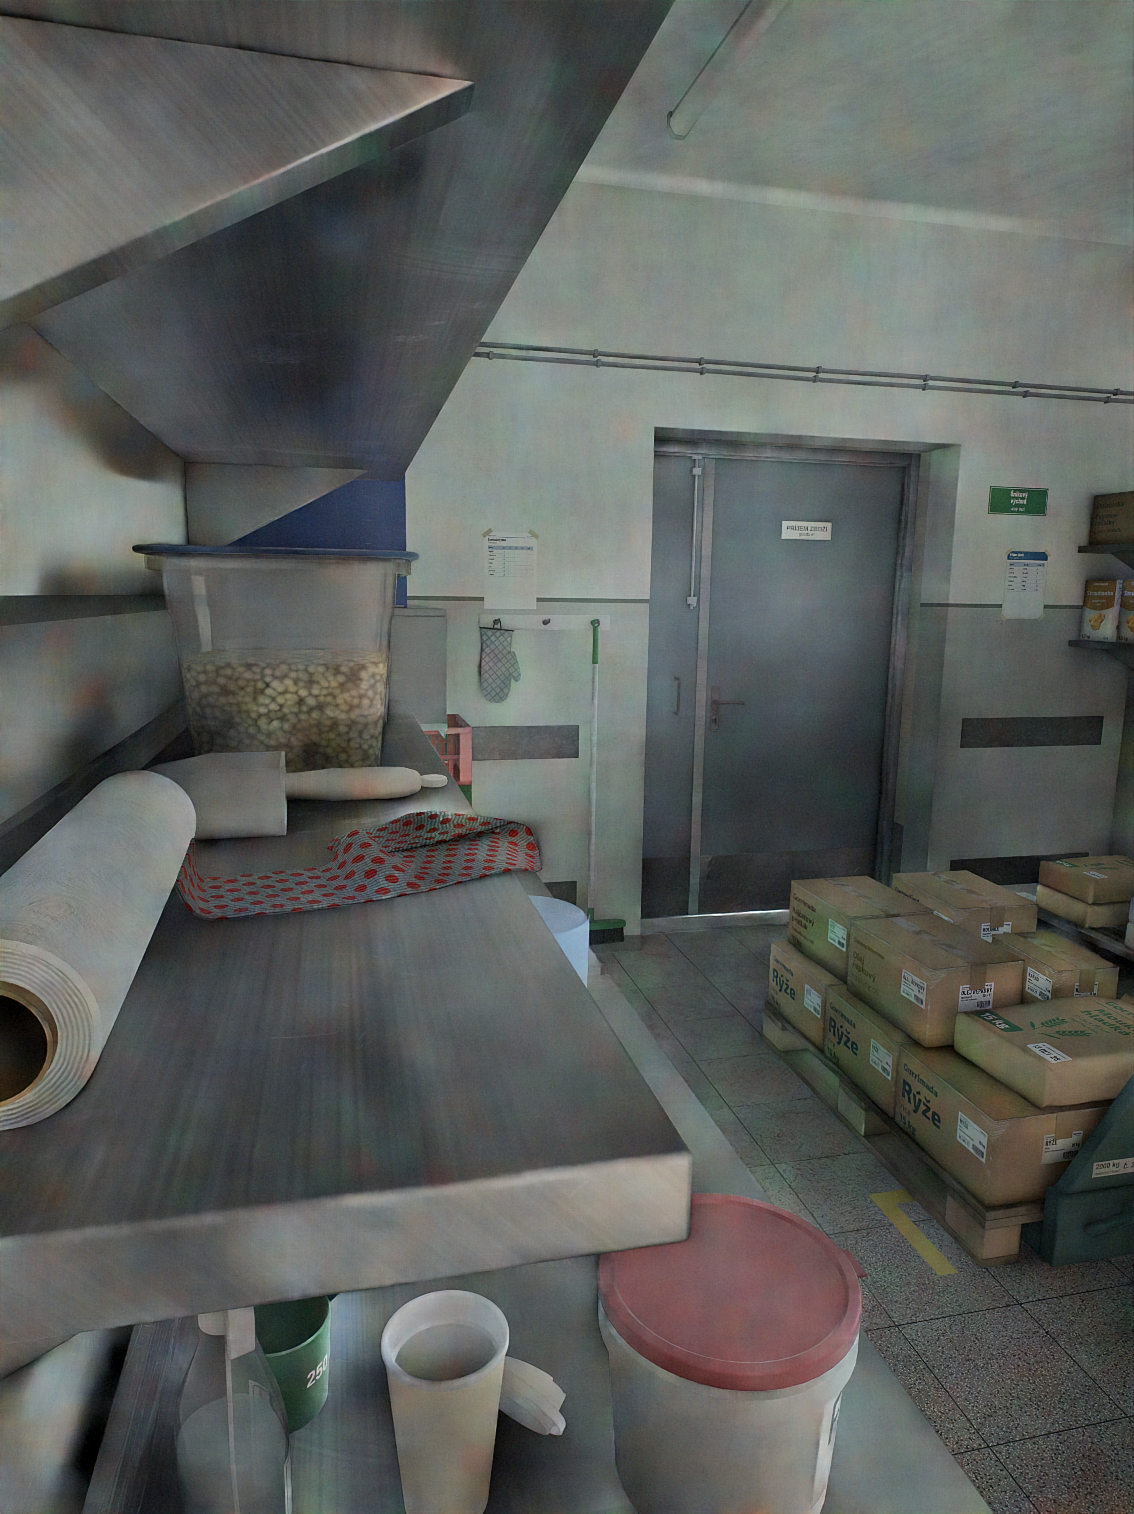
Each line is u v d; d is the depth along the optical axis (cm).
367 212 43.1
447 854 59.8
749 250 383.4
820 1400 64.3
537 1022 37.3
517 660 382.8
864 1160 266.5
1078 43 278.5
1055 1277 221.6
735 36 268.7
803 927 319.9
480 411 369.6
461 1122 30.1
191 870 51.2
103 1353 77.1
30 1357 35.6
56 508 70.0
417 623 156.6
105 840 40.7
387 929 47.3
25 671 62.1
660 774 449.7
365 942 45.5
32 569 64.1
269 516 130.5
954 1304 212.5
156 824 47.0
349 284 53.2
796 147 344.2
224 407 89.2
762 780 462.5
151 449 107.4
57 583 69.7
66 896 33.4
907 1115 253.4
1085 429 431.8
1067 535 438.7
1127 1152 219.8
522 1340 85.8
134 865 40.2
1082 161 352.4
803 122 326.2
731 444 425.7
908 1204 247.4
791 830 470.6
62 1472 65.8
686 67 293.5
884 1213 243.5
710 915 470.3
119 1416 67.9
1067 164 354.9
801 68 293.2
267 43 30.0
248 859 59.4
